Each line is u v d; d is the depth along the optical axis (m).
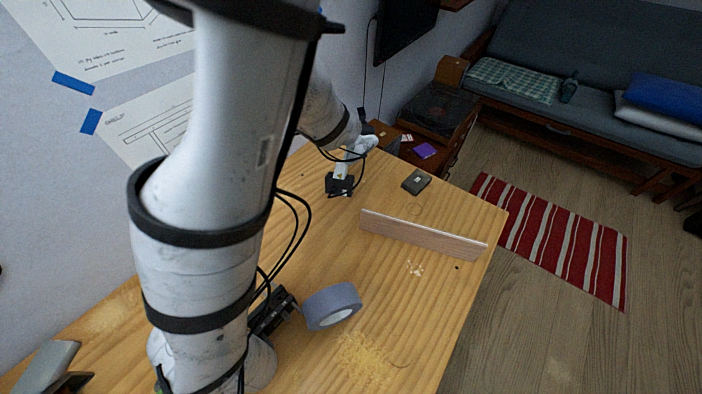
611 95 2.101
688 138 1.725
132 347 0.574
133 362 0.557
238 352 0.299
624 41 1.980
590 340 1.394
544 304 1.504
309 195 0.855
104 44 0.425
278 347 0.583
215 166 0.132
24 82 0.377
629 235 1.818
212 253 0.170
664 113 1.714
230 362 0.293
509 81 2.121
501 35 2.368
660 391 1.265
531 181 2.109
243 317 0.267
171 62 0.515
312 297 0.539
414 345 0.594
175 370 0.251
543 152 2.337
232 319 0.229
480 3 2.019
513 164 2.227
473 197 0.873
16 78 0.369
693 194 1.889
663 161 1.794
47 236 0.487
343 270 0.699
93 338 0.582
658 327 1.447
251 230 0.178
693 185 1.934
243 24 0.096
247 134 0.132
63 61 0.397
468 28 2.081
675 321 1.470
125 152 0.525
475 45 2.255
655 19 1.858
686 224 1.845
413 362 0.574
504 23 2.317
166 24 0.478
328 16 0.796
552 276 1.612
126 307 0.624
